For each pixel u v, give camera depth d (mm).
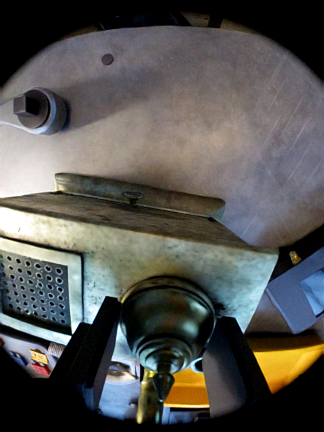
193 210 160
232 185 166
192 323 68
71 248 78
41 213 75
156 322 66
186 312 69
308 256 151
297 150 153
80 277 81
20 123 133
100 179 166
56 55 137
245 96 143
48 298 90
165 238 75
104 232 75
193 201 162
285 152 155
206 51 134
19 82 144
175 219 123
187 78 141
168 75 141
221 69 138
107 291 84
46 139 160
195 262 78
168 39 132
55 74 142
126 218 105
